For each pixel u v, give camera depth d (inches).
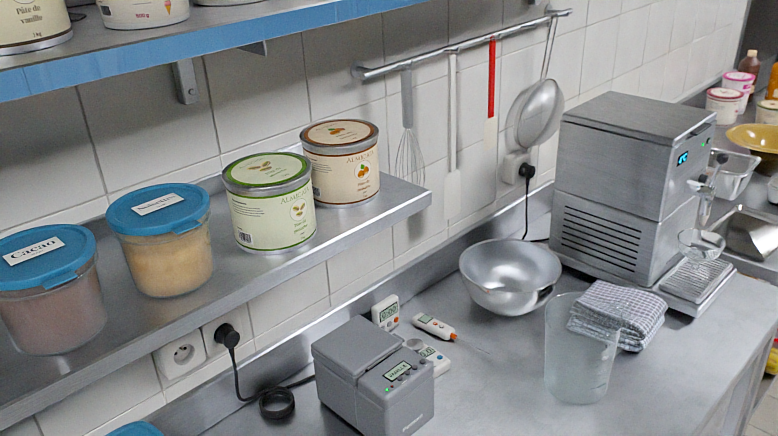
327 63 47.78
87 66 24.81
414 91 55.57
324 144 39.37
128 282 34.67
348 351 47.37
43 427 40.82
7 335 31.03
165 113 39.94
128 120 38.41
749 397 72.45
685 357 53.68
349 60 49.21
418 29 53.48
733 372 51.87
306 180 35.90
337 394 48.13
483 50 60.59
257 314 50.81
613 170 57.76
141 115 38.88
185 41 27.30
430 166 60.48
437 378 52.84
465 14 57.11
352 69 49.50
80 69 24.66
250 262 35.89
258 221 35.38
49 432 41.23
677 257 62.87
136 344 30.37
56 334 29.04
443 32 55.80
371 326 49.85
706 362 53.03
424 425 48.44
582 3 70.36
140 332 30.75
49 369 28.69
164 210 32.28
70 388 28.66
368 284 59.50
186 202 32.97
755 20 193.94
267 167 36.62
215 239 38.37
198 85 40.93
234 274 34.88
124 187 39.58
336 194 40.58
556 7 67.00
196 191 34.03
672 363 53.11
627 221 58.66
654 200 55.94
